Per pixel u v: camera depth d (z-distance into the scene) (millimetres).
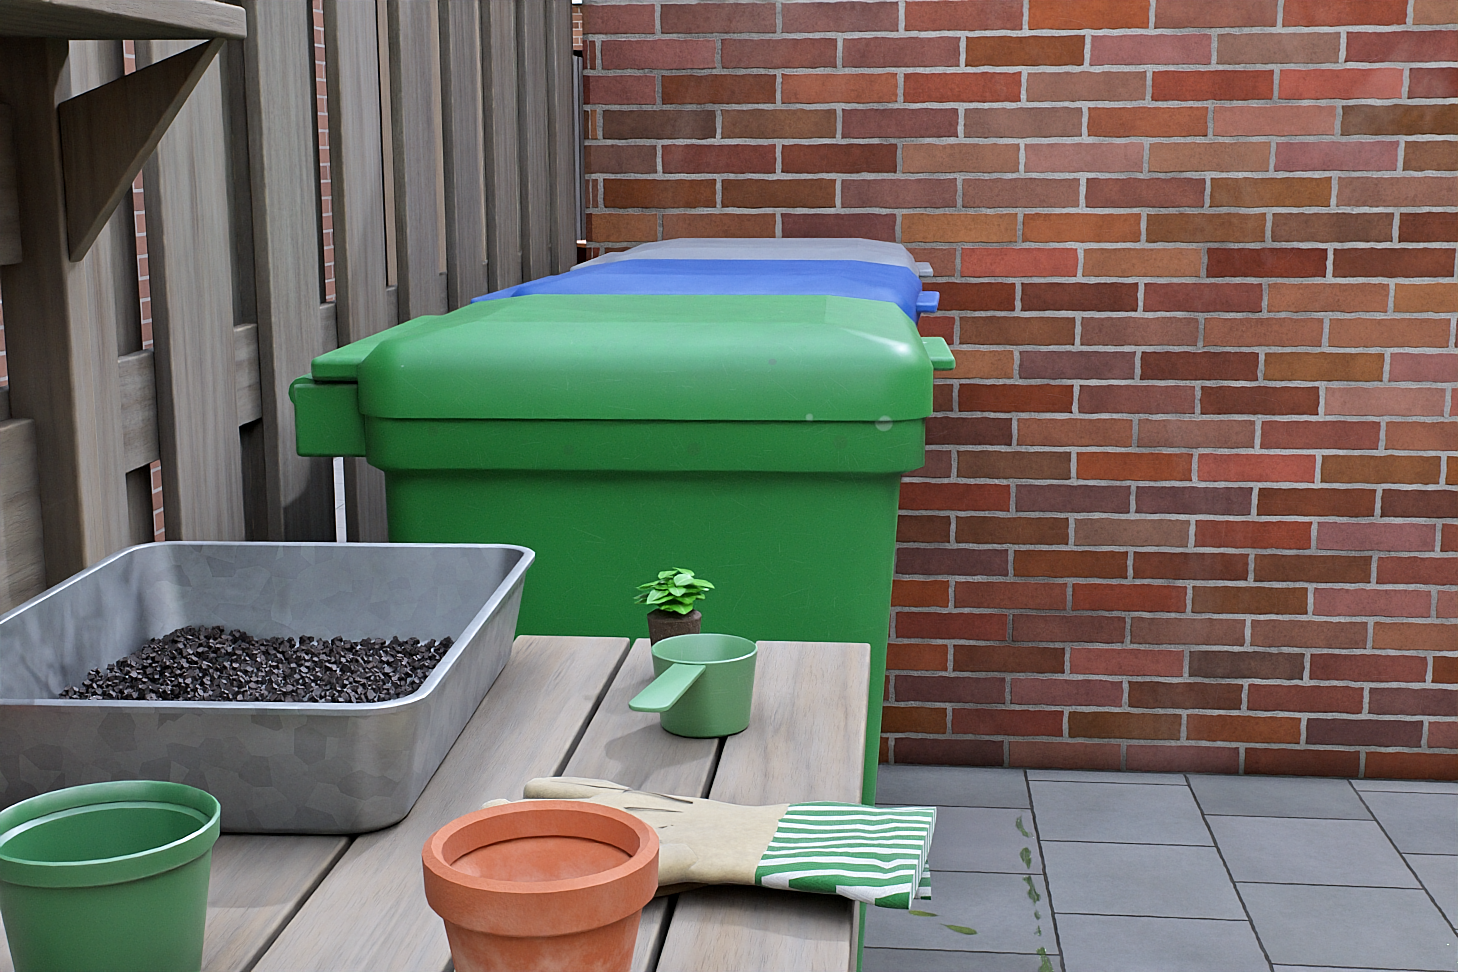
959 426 3340
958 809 3239
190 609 1168
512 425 1460
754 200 3302
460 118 2399
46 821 703
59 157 1140
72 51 1284
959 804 3263
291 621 1164
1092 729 3419
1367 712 3362
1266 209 3218
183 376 1488
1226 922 2765
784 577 1488
